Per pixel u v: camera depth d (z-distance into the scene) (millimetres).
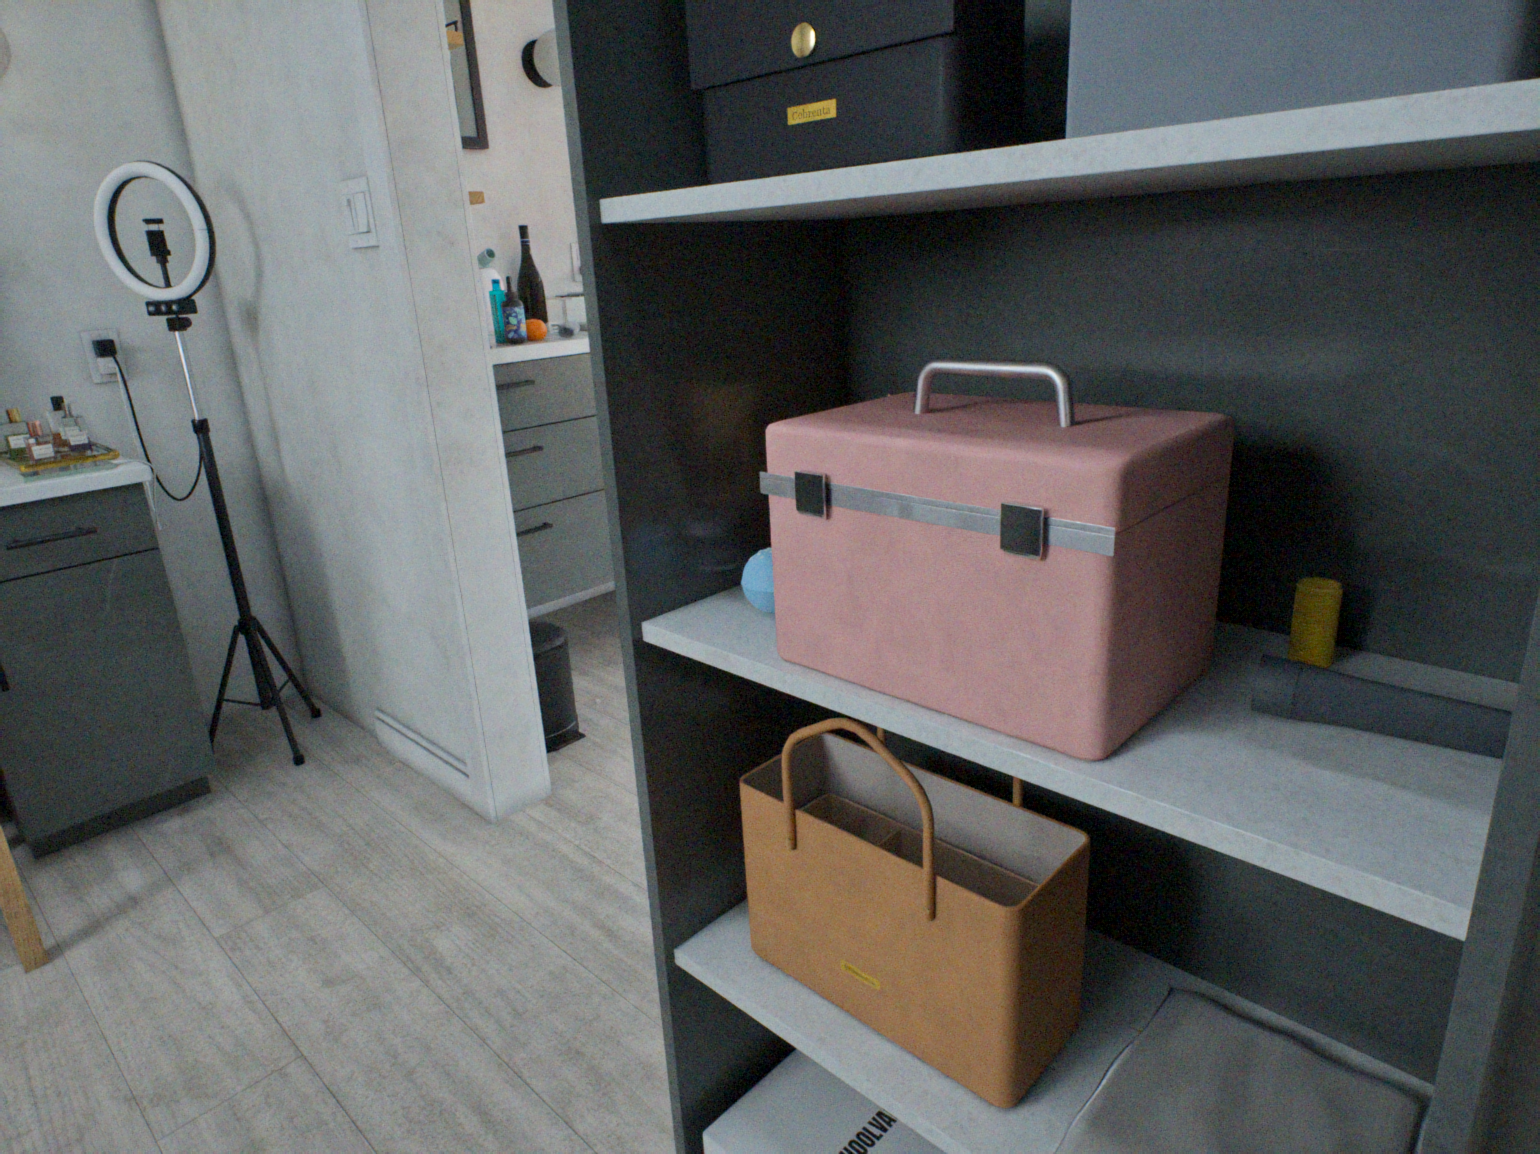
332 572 2284
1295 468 732
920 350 941
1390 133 397
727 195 662
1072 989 817
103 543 1869
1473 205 618
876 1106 1061
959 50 590
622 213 742
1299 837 513
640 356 815
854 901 829
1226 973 885
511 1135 1267
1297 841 509
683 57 792
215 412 2365
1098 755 591
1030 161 506
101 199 1985
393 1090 1347
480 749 1928
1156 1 494
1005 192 619
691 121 809
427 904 1740
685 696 928
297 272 1977
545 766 2053
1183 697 674
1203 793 558
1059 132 791
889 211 833
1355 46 441
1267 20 462
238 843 1961
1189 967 910
